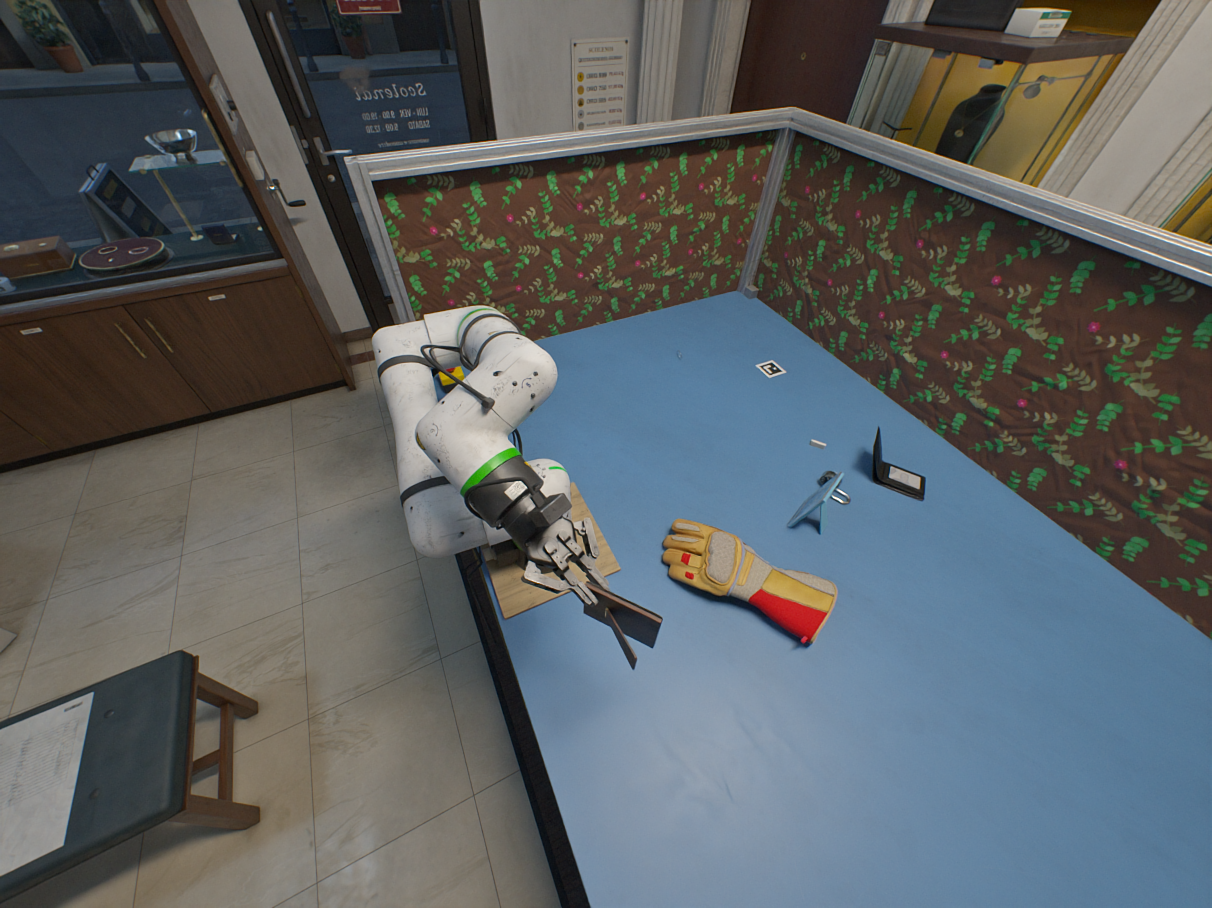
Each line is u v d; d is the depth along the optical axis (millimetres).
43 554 1963
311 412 2565
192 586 1876
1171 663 912
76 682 1634
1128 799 766
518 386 645
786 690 867
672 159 1376
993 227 1062
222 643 1728
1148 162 1248
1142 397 927
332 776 1461
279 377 2455
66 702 1185
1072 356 1005
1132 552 1015
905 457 1266
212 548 1992
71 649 1708
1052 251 982
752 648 917
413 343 976
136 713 1170
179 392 2292
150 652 1704
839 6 1929
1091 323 961
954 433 1285
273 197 2164
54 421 2144
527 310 1514
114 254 2054
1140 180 1269
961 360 1210
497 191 1230
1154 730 834
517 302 1479
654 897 678
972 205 1086
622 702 849
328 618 1796
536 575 623
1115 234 871
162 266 2086
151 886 1291
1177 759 805
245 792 1432
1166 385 892
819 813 746
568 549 654
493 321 871
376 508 2143
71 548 1984
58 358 1993
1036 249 1005
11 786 1069
